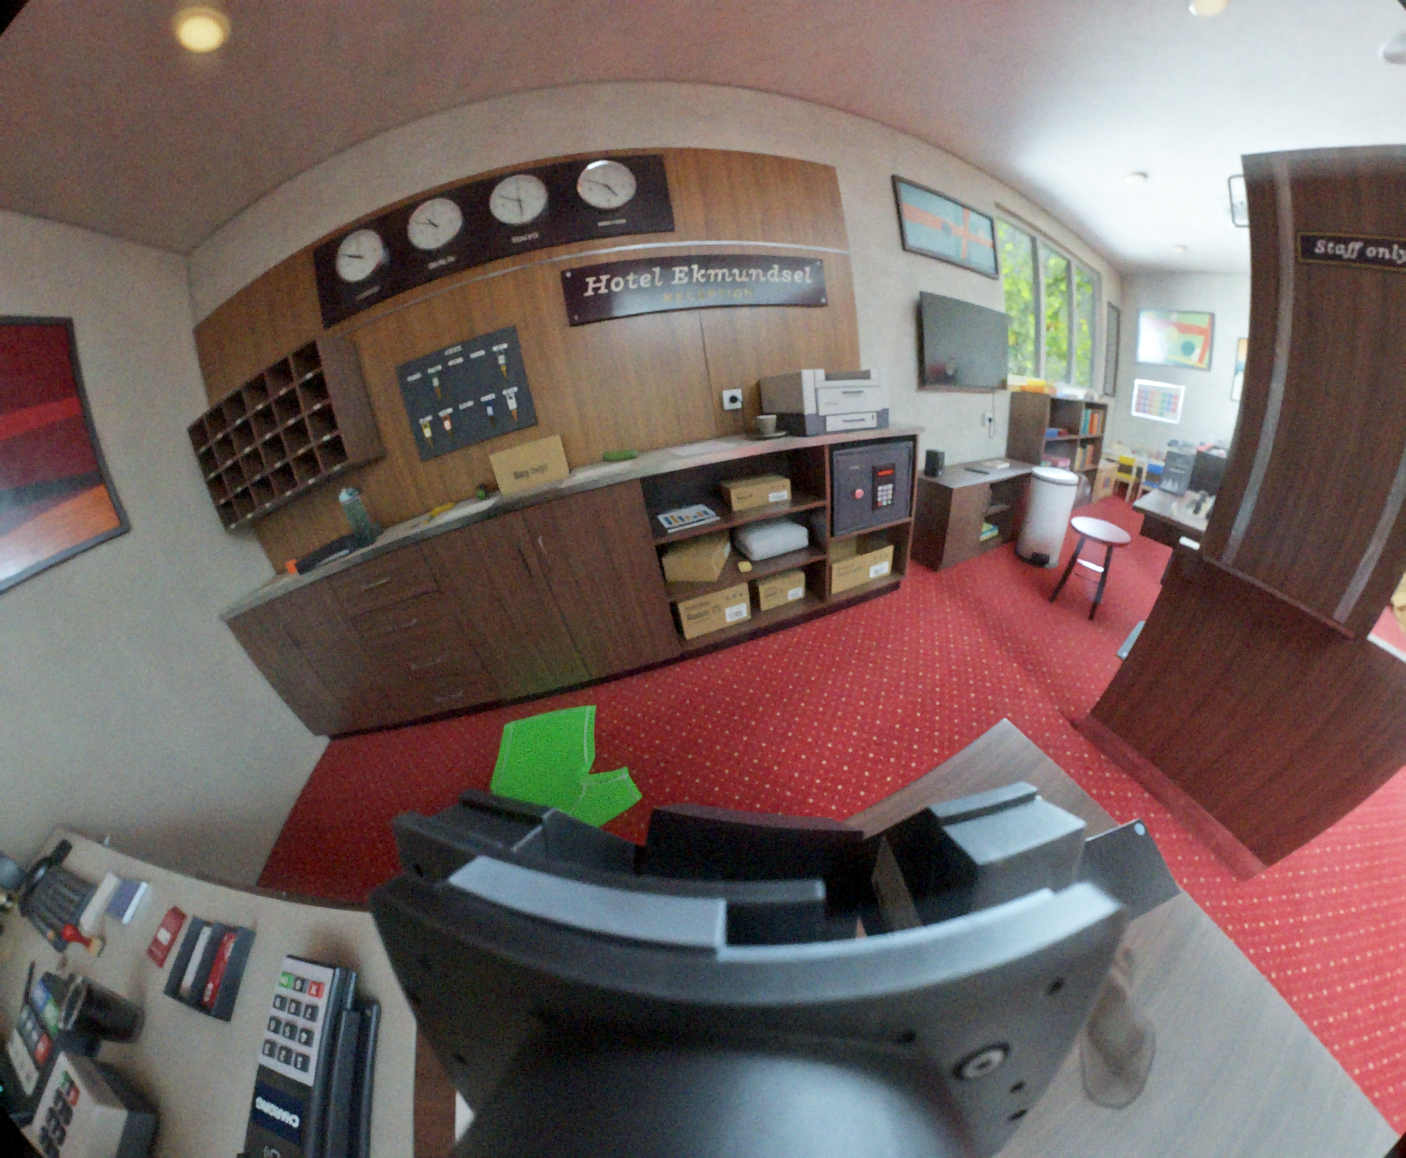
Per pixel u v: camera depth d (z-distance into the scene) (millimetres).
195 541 571
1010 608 1434
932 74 494
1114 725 645
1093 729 721
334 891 521
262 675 841
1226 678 316
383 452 1072
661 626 1354
